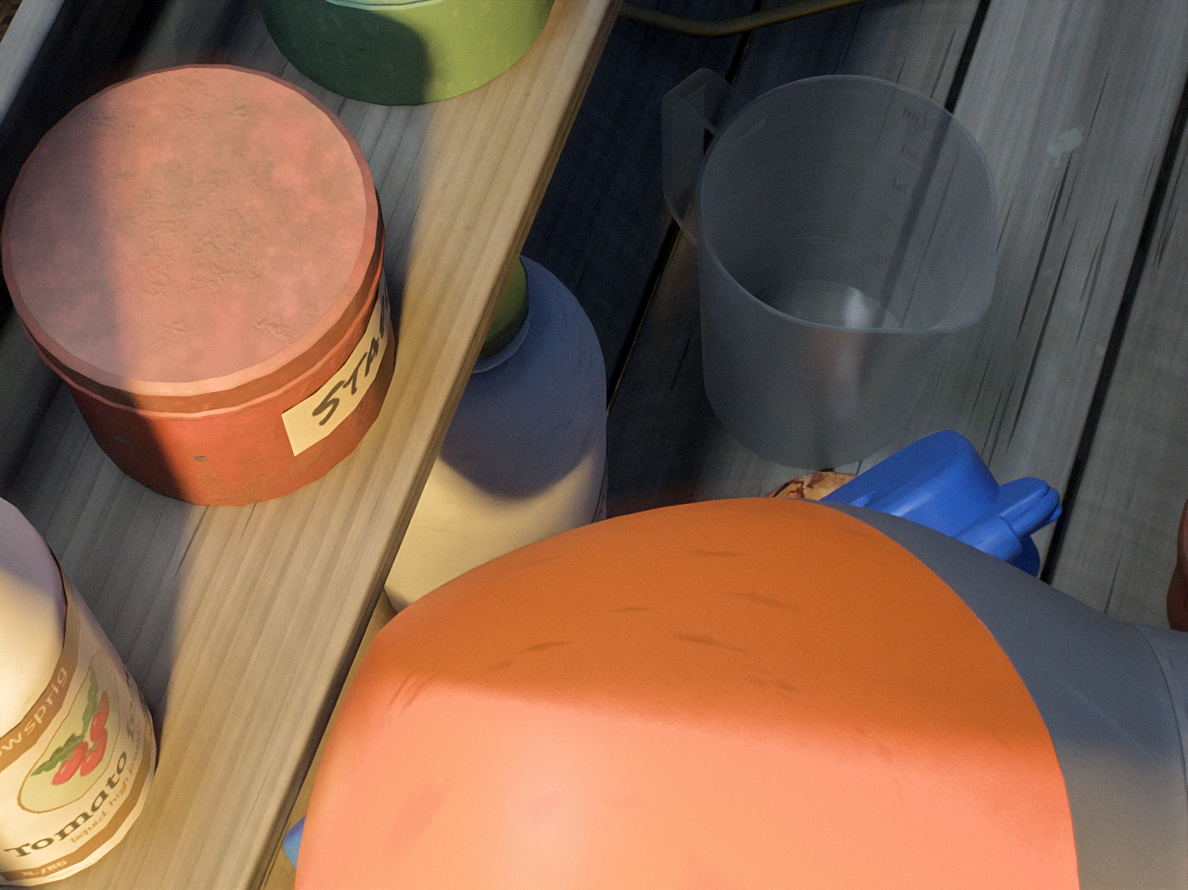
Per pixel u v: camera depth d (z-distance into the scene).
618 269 0.990
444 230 0.617
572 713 0.284
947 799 0.290
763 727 0.285
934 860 0.287
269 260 0.529
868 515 0.341
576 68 0.635
